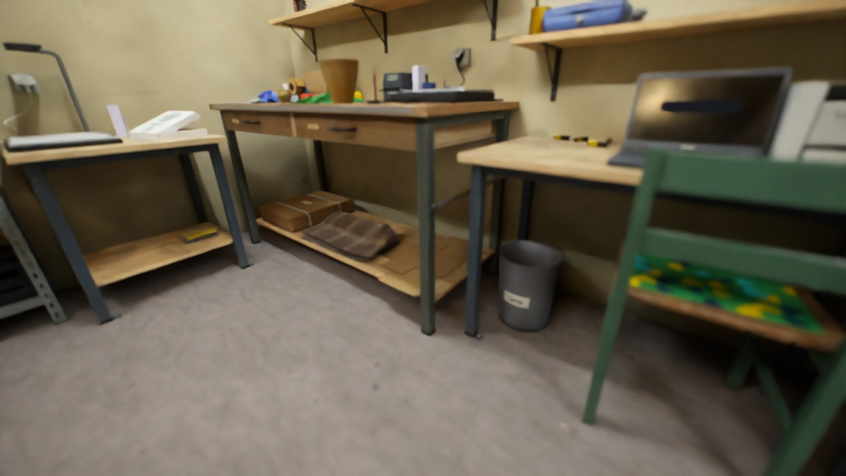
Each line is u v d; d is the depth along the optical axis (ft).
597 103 4.137
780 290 2.651
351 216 6.339
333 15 5.855
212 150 5.196
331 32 6.643
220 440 3.003
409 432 3.056
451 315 4.689
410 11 5.378
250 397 3.434
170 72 5.959
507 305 4.324
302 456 2.861
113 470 2.769
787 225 3.415
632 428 3.070
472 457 2.838
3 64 4.503
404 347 4.098
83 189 5.391
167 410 3.300
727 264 2.126
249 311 4.827
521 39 3.701
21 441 3.014
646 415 3.193
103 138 4.272
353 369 3.774
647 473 2.704
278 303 5.009
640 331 4.330
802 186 1.783
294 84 5.735
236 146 6.327
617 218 4.407
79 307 4.965
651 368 3.742
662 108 2.998
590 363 3.821
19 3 4.499
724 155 1.924
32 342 4.254
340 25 6.432
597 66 4.015
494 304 4.927
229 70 6.708
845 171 1.679
